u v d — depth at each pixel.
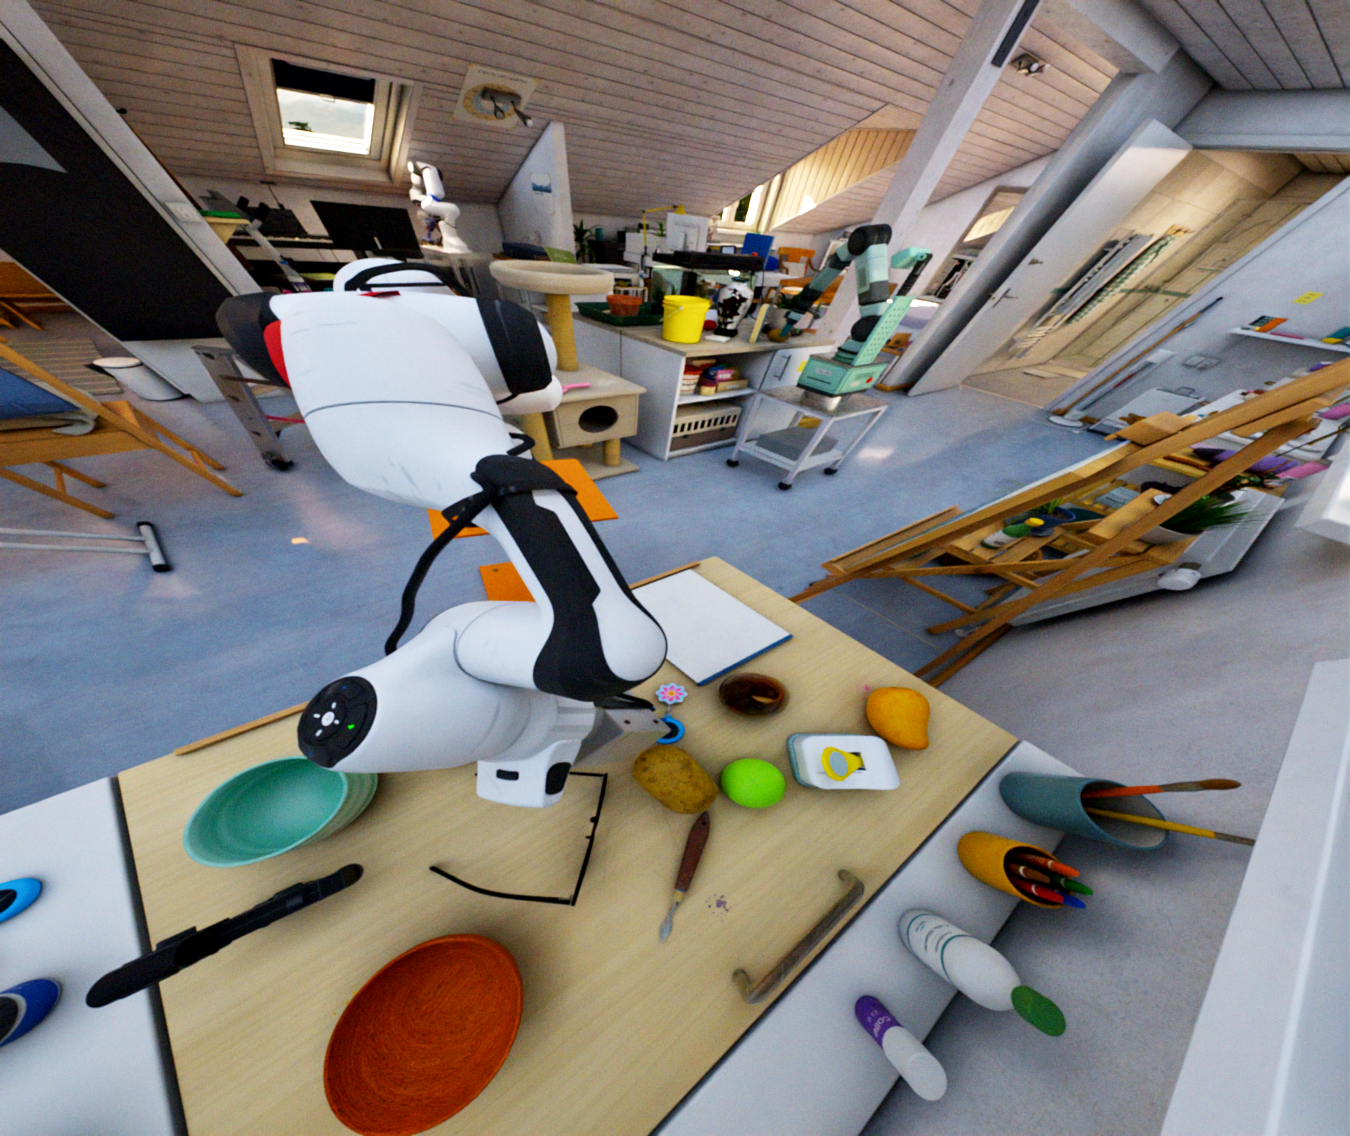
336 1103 0.259
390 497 0.253
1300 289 2.406
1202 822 0.399
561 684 0.229
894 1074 0.315
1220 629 0.731
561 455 2.161
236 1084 0.285
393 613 1.338
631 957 0.351
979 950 0.323
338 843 0.391
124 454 1.864
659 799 0.409
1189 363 2.864
